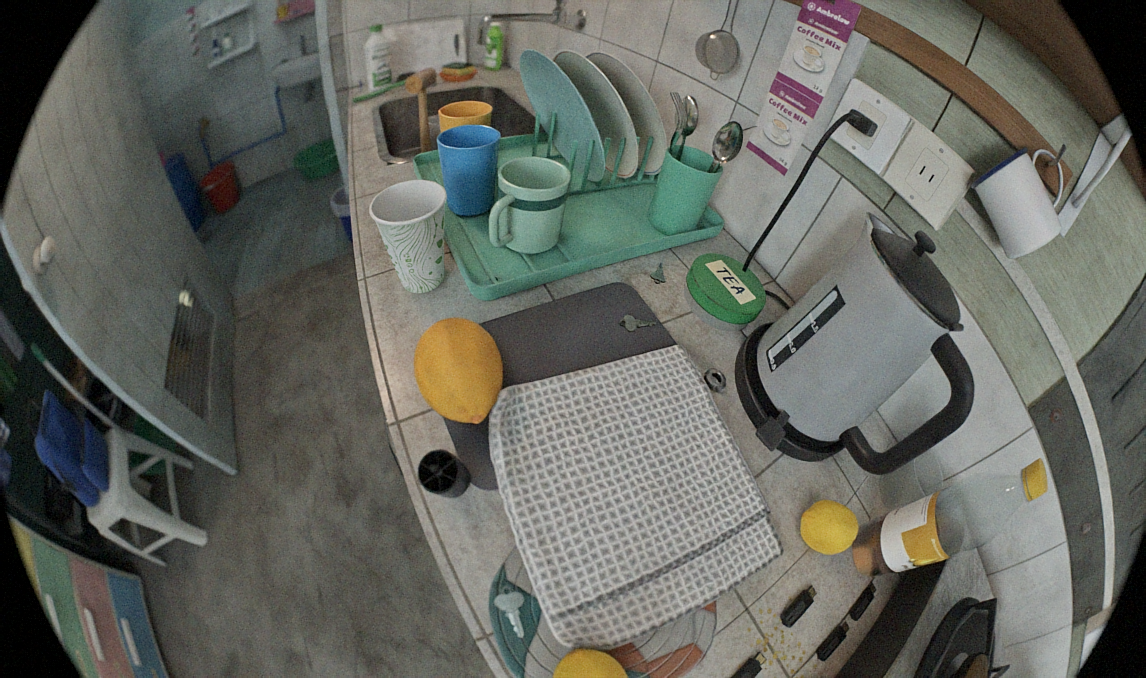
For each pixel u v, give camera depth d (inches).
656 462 12.36
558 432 12.31
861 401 10.59
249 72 45.56
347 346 47.78
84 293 9.55
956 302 7.90
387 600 30.83
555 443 12.07
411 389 12.89
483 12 32.57
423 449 11.72
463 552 10.06
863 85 9.63
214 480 31.76
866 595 9.82
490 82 34.41
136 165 16.02
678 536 10.83
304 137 70.07
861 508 12.46
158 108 31.26
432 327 11.44
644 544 10.57
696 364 15.56
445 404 10.62
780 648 8.97
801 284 18.42
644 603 9.62
